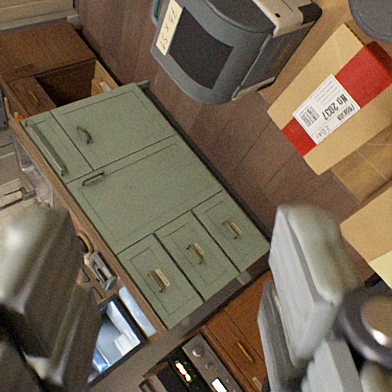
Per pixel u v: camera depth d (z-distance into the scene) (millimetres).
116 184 1865
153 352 2062
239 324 1810
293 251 75
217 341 1737
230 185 2165
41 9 2422
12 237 77
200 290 1725
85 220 1698
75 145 1903
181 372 1680
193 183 2012
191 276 1745
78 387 91
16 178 2305
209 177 2058
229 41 395
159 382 1643
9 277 68
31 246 74
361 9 333
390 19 320
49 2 2418
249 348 1768
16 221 80
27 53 2284
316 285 67
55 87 2418
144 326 1678
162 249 1766
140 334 1726
